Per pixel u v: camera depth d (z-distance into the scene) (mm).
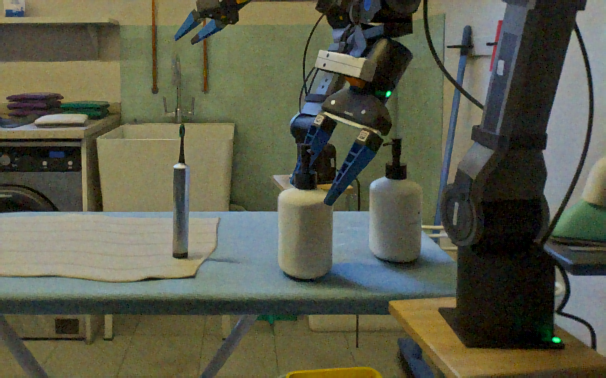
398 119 2698
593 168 840
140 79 2732
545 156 1402
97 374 1996
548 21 452
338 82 1225
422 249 822
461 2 1935
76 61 2736
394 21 750
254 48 2715
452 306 598
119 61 2733
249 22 2712
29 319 2229
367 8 751
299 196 700
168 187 2166
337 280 707
